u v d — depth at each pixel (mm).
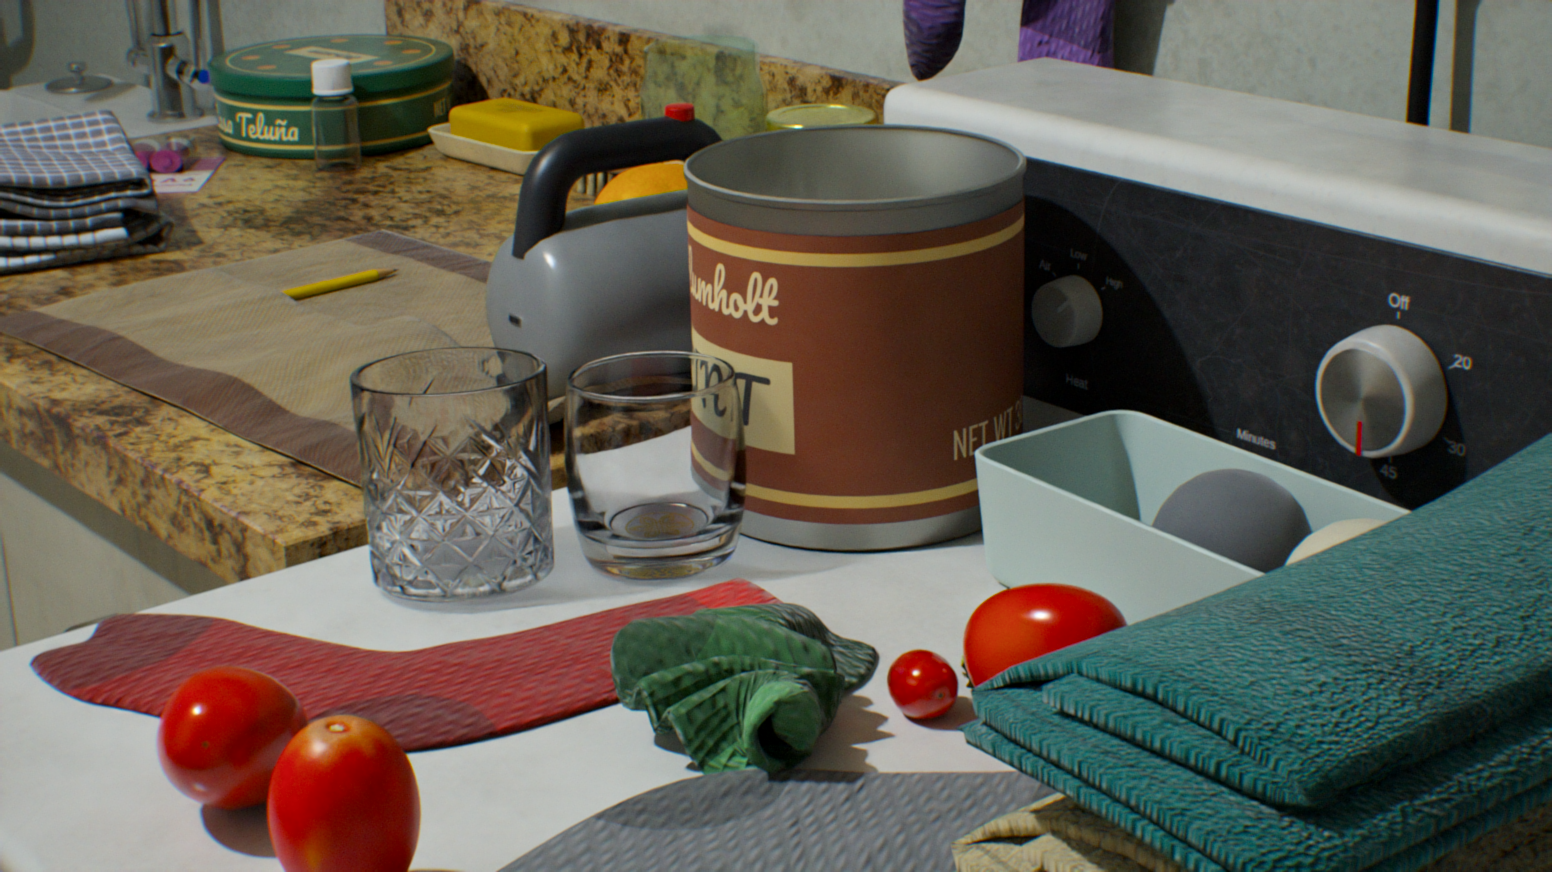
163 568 1328
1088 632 905
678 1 1814
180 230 1703
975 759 913
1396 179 1048
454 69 2049
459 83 2048
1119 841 610
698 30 1803
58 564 1456
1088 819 623
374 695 966
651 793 882
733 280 1088
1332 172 1064
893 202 1053
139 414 1322
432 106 1941
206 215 1742
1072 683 609
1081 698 600
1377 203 1037
